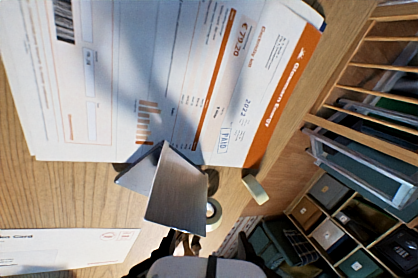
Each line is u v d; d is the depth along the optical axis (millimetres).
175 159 182
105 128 159
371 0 197
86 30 118
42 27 110
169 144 181
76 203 202
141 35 130
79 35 118
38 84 124
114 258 288
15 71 116
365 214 1807
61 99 134
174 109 173
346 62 491
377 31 1170
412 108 1316
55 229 210
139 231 273
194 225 174
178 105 173
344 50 224
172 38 139
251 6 147
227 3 140
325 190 1933
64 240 225
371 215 1763
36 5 104
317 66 222
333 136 1301
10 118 135
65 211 202
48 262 236
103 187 203
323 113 1455
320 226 1919
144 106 161
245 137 232
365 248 1526
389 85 1439
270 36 168
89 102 142
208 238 379
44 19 108
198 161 224
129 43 130
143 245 301
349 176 1295
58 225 210
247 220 2061
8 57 112
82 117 147
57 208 196
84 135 155
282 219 2285
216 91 180
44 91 128
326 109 1440
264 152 258
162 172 157
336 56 225
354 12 198
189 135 198
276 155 299
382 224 1681
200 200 200
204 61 158
